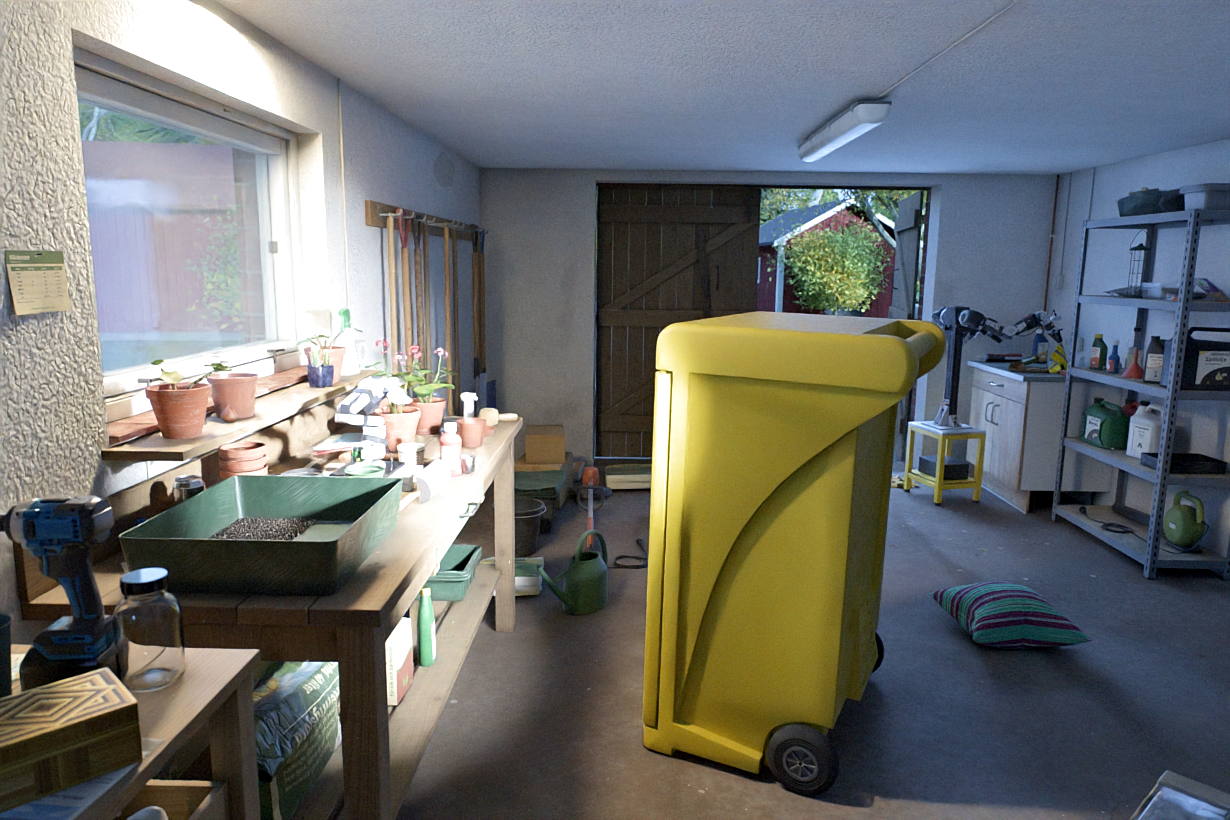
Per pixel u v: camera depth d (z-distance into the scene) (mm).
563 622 3467
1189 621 3562
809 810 2287
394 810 1858
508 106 3527
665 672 2483
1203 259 4276
